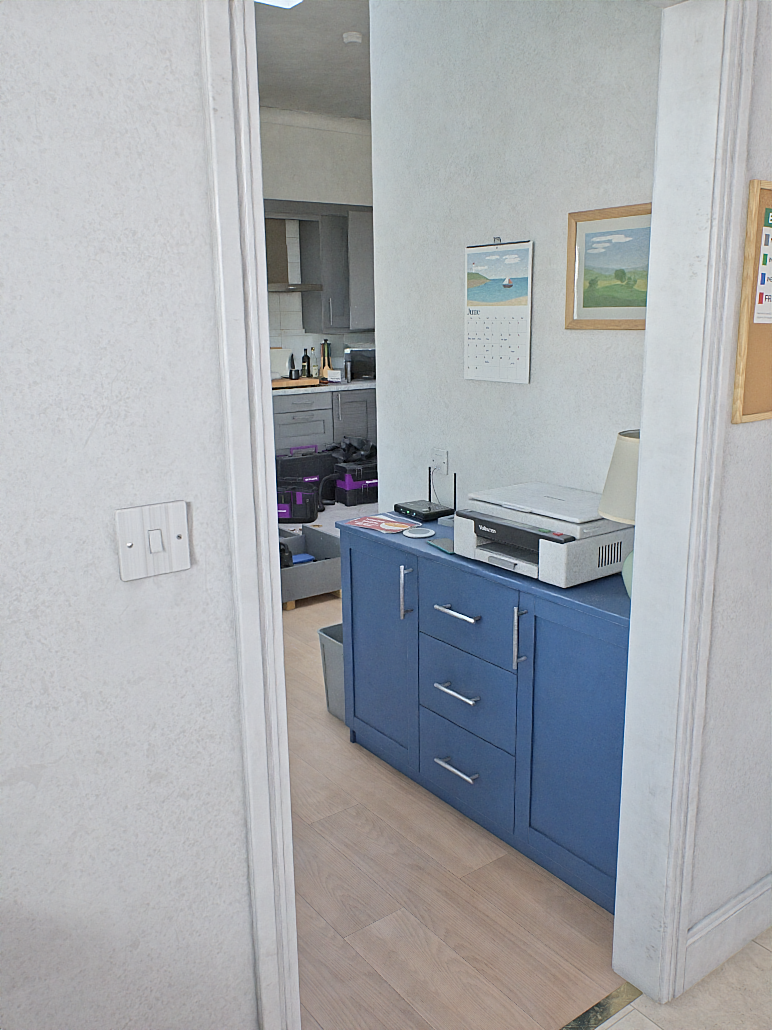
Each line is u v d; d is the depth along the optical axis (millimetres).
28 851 1014
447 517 2895
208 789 1145
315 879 2385
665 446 1705
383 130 3084
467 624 2474
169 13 940
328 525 6312
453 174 2832
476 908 2260
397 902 2287
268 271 7018
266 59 5645
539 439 2701
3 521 932
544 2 2434
